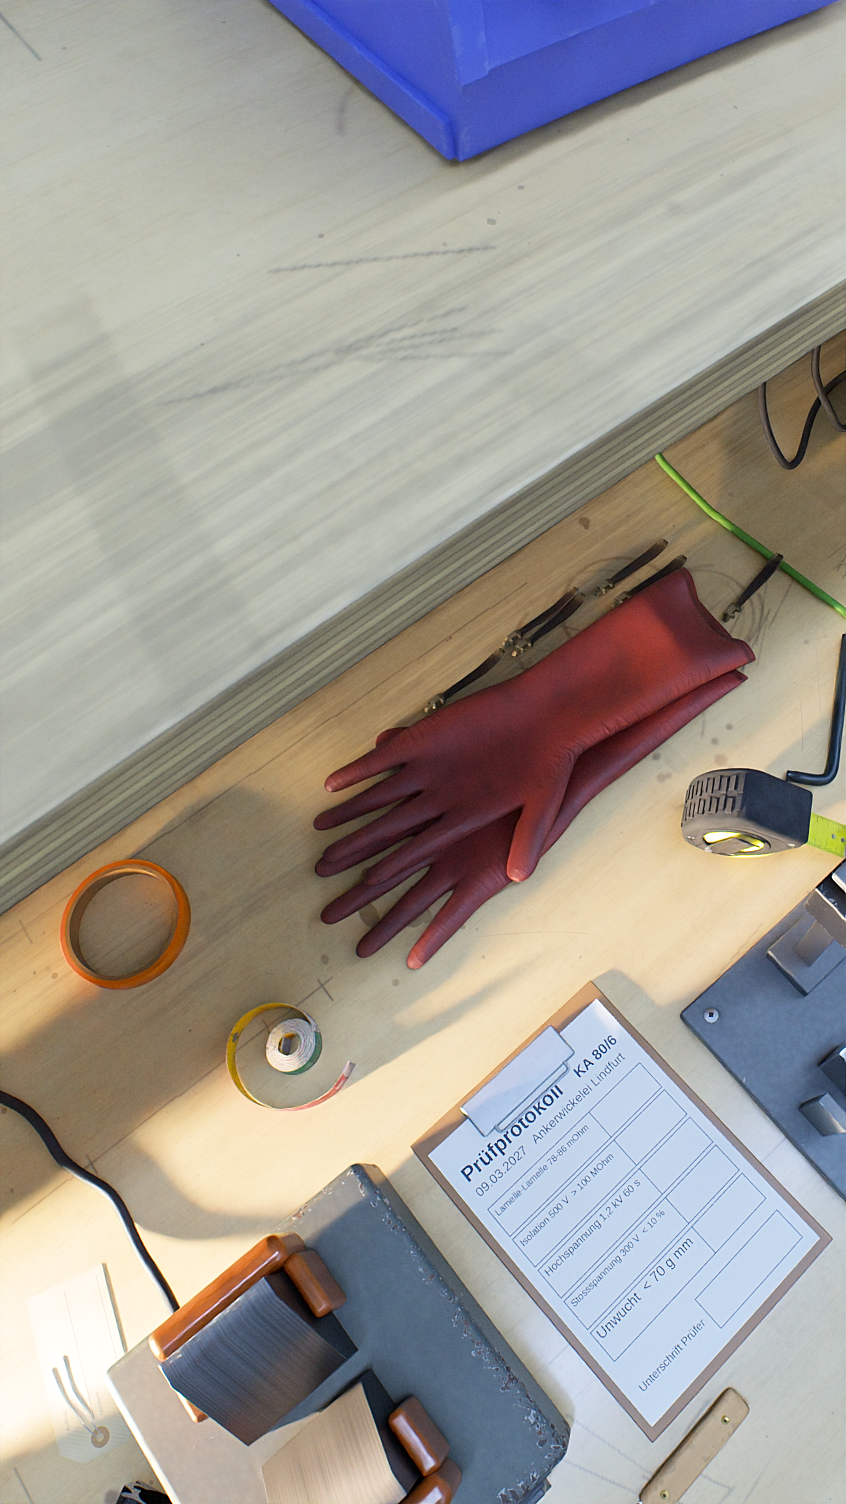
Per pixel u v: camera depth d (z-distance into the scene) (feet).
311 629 0.655
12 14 1.014
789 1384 1.905
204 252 0.829
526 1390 1.736
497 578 2.846
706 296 0.824
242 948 2.295
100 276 0.810
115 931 2.293
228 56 0.979
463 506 0.708
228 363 0.766
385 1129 2.116
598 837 2.484
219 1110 2.111
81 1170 2.011
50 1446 1.769
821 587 2.882
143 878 2.362
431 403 0.754
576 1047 2.215
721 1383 1.901
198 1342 1.542
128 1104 2.103
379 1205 1.870
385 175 0.888
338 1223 1.847
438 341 0.786
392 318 0.797
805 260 0.853
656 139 0.930
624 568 2.868
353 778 2.482
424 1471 1.548
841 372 3.305
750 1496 1.802
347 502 0.705
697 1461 1.800
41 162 0.885
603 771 2.521
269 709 0.677
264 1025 2.210
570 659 2.646
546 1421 1.705
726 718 2.664
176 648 0.640
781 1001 2.260
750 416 3.189
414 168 0.894
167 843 2.410
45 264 0.816
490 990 2.283
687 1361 1.907
